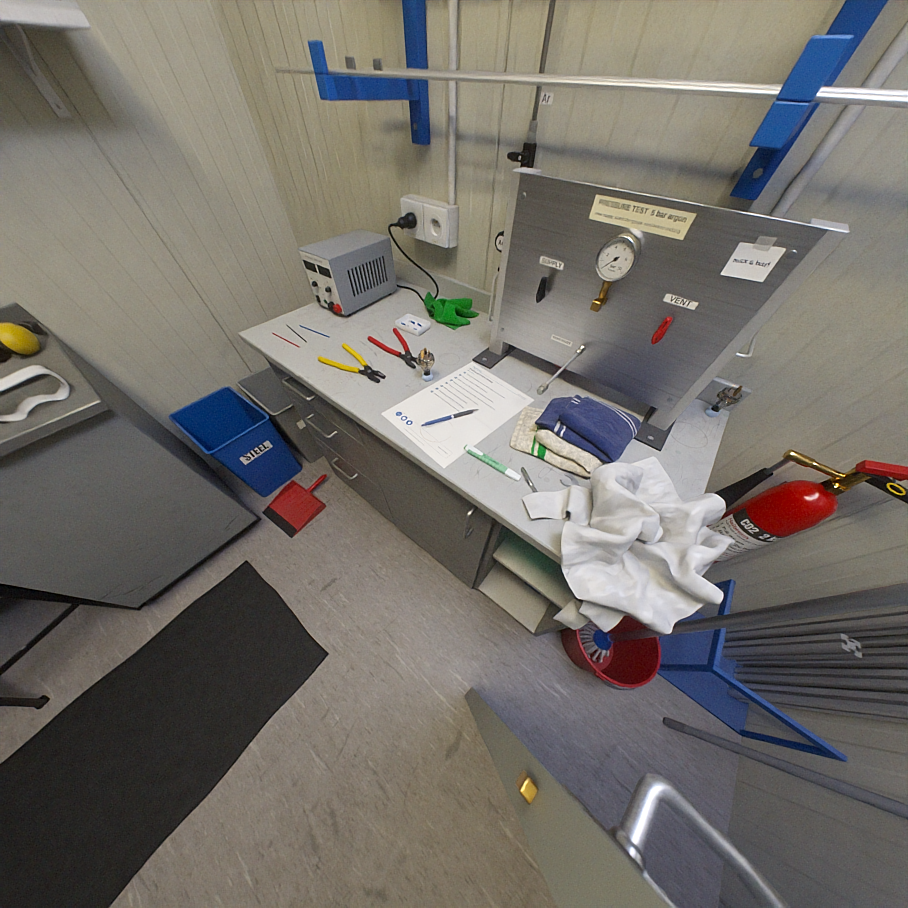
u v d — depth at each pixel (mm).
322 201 1073
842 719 792
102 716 970
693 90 302
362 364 721
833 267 468
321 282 817
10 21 572
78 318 963
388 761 935
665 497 502
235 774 906
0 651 1072
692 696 1052
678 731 1002
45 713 974
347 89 547
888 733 701
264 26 792
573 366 655
